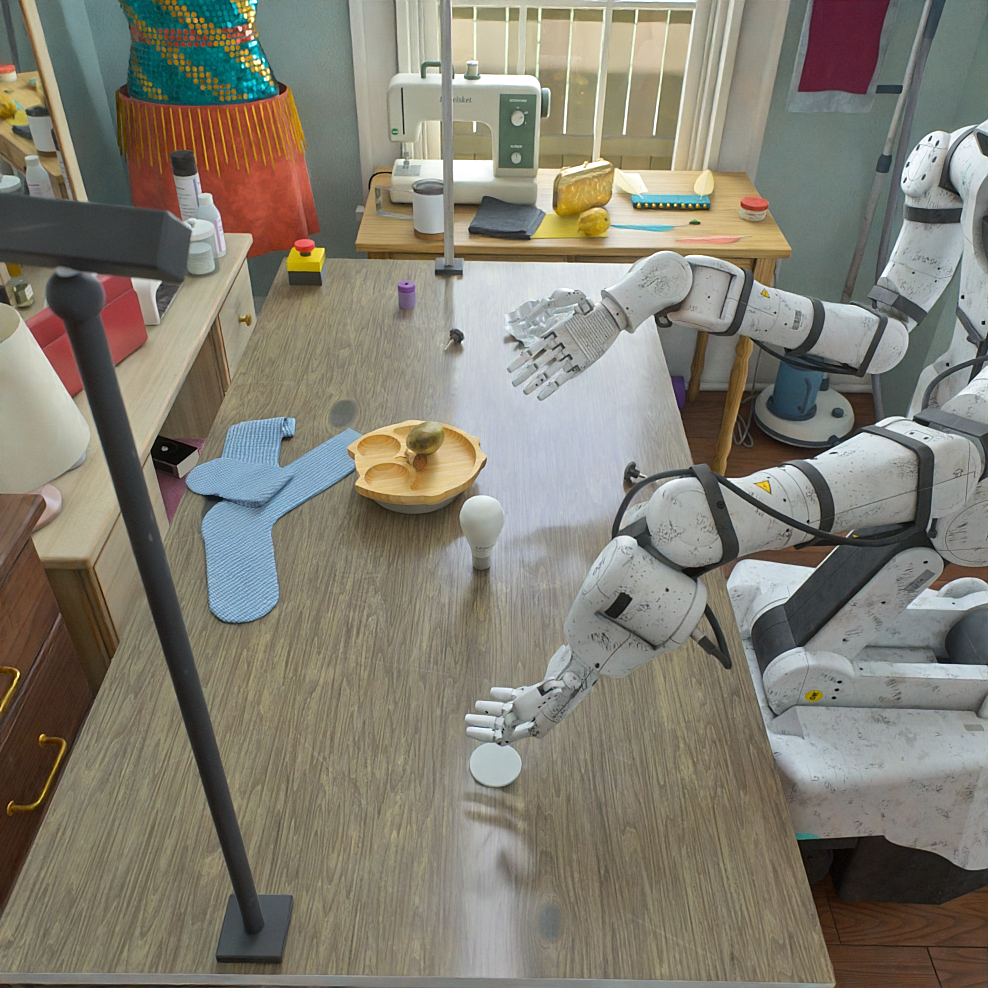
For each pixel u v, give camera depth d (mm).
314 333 1774
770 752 1045
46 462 1267
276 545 1302
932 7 2255
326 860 936
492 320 1826
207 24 2116
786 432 2835
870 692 1612
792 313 1395
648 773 1021
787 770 1528
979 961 1662
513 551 1300
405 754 1035
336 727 1062
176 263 445
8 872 1148
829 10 2299
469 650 1156
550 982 854
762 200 2378
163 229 432
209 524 1329
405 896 908
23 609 1172
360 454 1403
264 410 1566
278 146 2279
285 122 2303
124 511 551
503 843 953
